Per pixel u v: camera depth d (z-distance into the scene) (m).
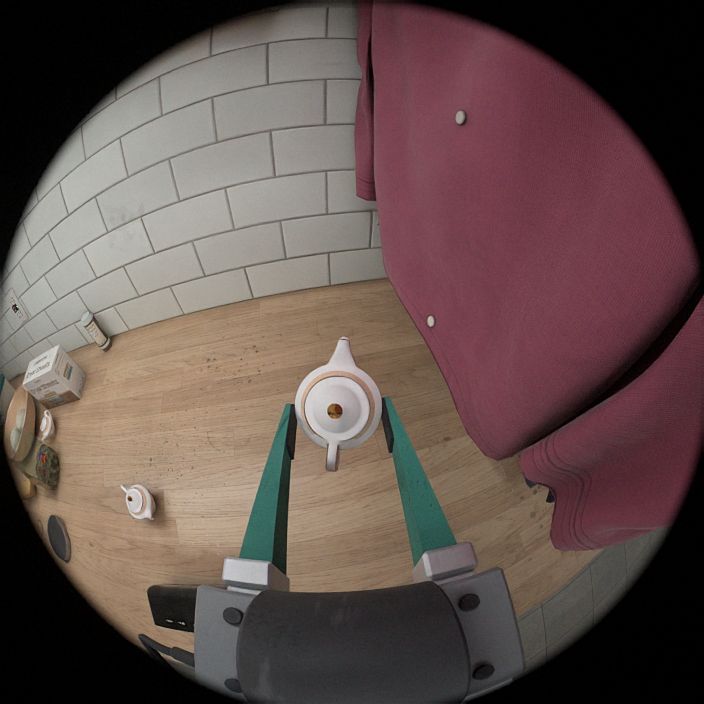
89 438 0.320
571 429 0.104
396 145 0.210
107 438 0.328
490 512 0.298
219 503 0.300
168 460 0.325
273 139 0.289
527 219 0.122
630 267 0.056
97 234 0.283
